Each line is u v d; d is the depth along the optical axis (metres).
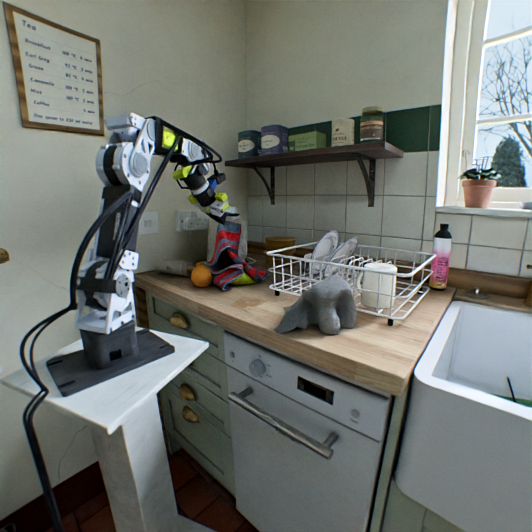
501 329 0.699
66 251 0.882
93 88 0.850
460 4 0.874
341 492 0.583
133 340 0.496
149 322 1.116
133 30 0.919
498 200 0.944
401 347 0.520
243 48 1.306
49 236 0.837
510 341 0.688
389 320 0.615
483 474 0.382
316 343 0.547
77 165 0.868
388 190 1.008
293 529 0.722
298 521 0.701
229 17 1.213
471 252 0.859
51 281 0.858
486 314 0.720
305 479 0.653
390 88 0.932
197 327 0.889
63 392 0.392
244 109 1.377
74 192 0.875
